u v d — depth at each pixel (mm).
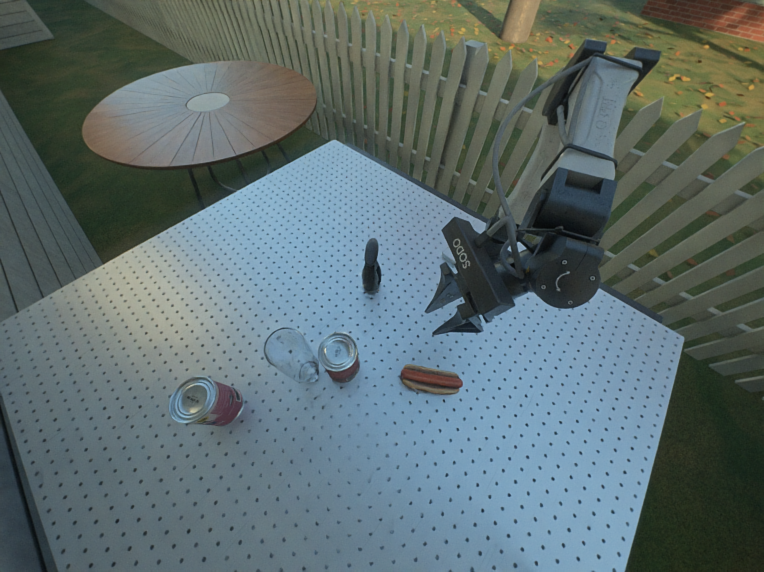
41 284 1001
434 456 472
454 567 395
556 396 531
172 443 474
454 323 365
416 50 1431
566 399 528
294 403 515
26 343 566
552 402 530
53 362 546
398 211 815
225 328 596
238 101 1492
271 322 606
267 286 659
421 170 1952
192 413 405
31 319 597
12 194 1354
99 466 452
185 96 1517
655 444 487
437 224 788
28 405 500
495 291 253
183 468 454
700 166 974
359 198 844
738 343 1238
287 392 526
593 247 242
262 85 1611
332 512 427
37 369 537
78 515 416
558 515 430
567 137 299
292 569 390
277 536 410
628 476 460
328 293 651
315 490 442
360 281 673
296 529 415
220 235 751
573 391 538
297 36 1956
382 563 396
